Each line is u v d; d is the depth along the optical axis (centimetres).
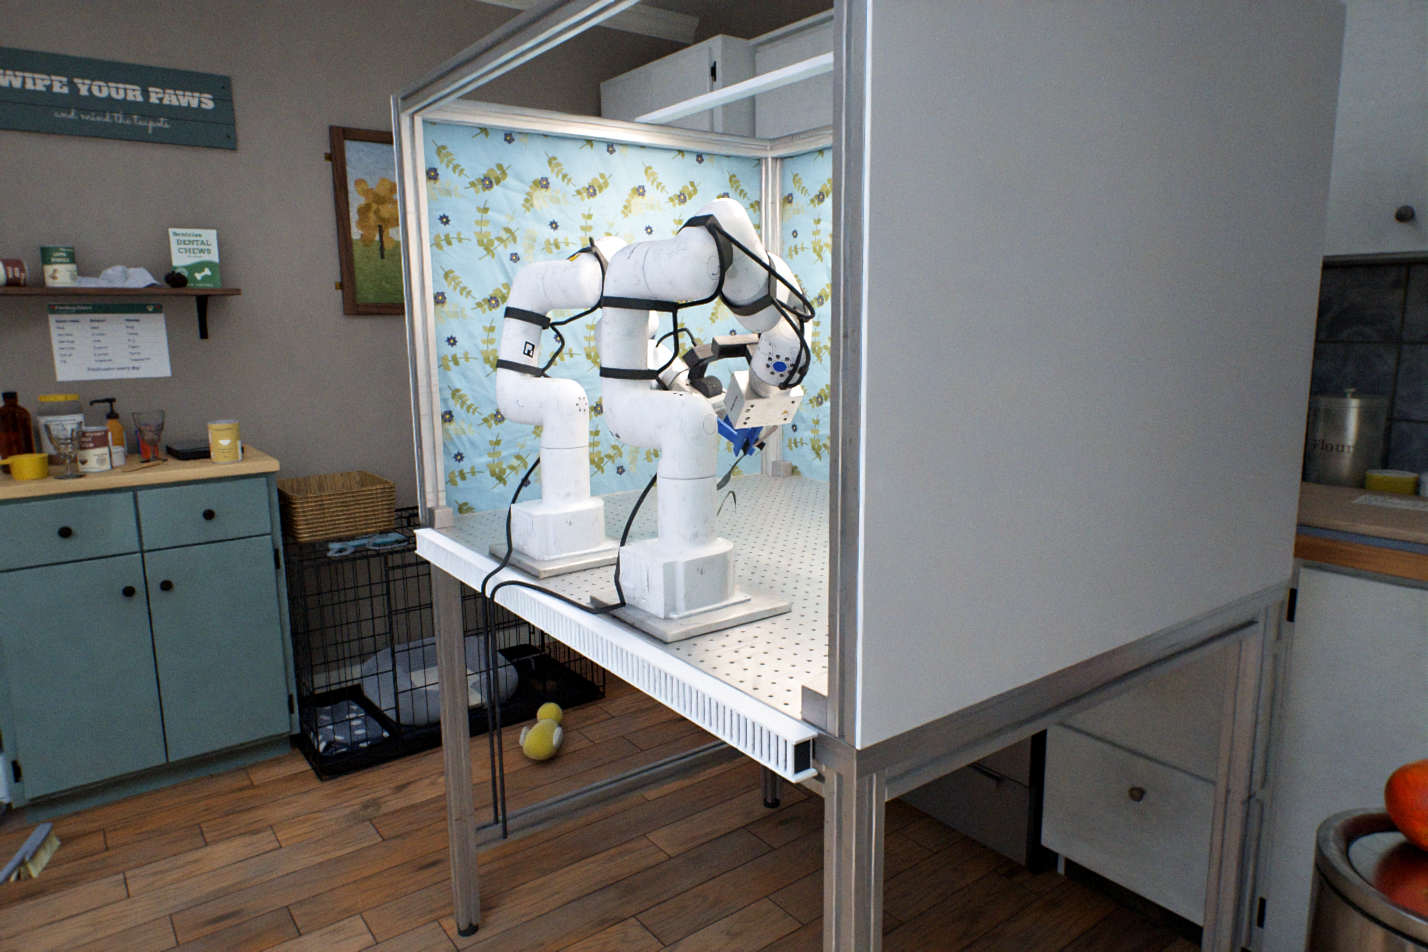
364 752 273.7
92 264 262.9
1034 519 96.6
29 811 239.2
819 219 210.3
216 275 271.3
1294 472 133.3
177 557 245.3
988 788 212.3
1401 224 165.0
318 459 307.0
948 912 200.2
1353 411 188.5
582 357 198.0
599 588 136.2
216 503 249.3
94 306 264.3
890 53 75.9
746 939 192.3
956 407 86.7
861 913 90.7
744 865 218.0
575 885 211.1
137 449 275.4
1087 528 102.8
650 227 203.8
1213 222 110.4
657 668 107.3
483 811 243.1
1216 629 128.6
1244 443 122.8
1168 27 99.4
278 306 293.7
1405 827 118.6
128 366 271.1
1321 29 120.4
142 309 271.4
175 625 247.1
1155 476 110.1
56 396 250.0
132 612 240.6
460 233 178.9
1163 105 100.8
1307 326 129.5
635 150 199.1
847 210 79.5
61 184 256.3
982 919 197.8
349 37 296.1
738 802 246.1
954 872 214.4
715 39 292.1
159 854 225.2
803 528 172.6
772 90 292.0
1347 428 189.4
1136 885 187.8
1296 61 117.5
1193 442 114.5
